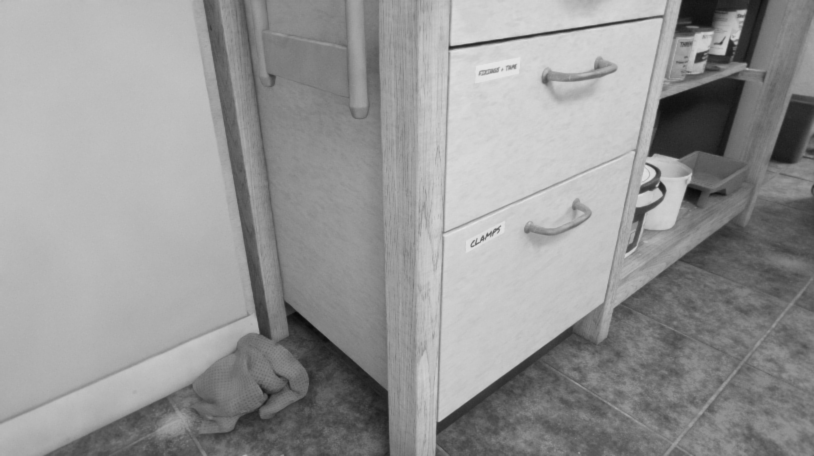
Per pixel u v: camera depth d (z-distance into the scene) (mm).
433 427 830
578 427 983
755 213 1789
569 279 971
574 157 827
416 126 582
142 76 837
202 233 1000
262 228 1068
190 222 977
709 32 1353
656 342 1197
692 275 1446
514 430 978
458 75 592
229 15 878
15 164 767
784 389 1067
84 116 803
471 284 760
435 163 618
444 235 681
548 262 893
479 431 976
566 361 1142
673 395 1053
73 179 824
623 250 1093
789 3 1430
